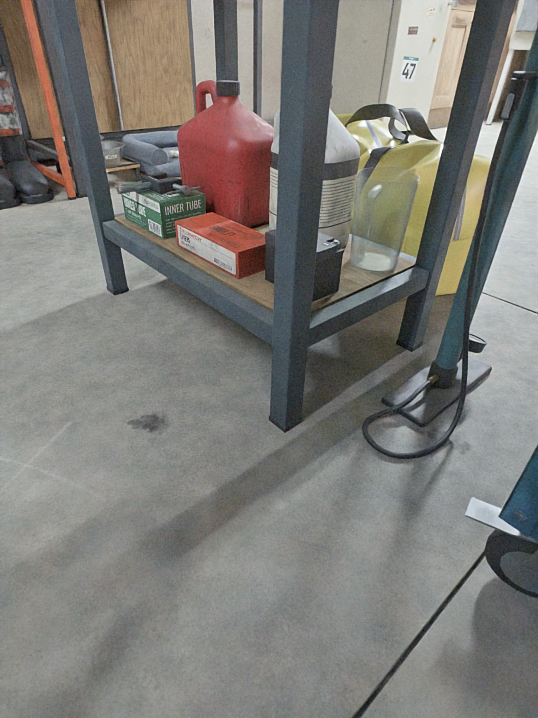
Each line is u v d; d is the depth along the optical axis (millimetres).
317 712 428
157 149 1962
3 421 740
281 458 688
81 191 1757
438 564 553
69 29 801
